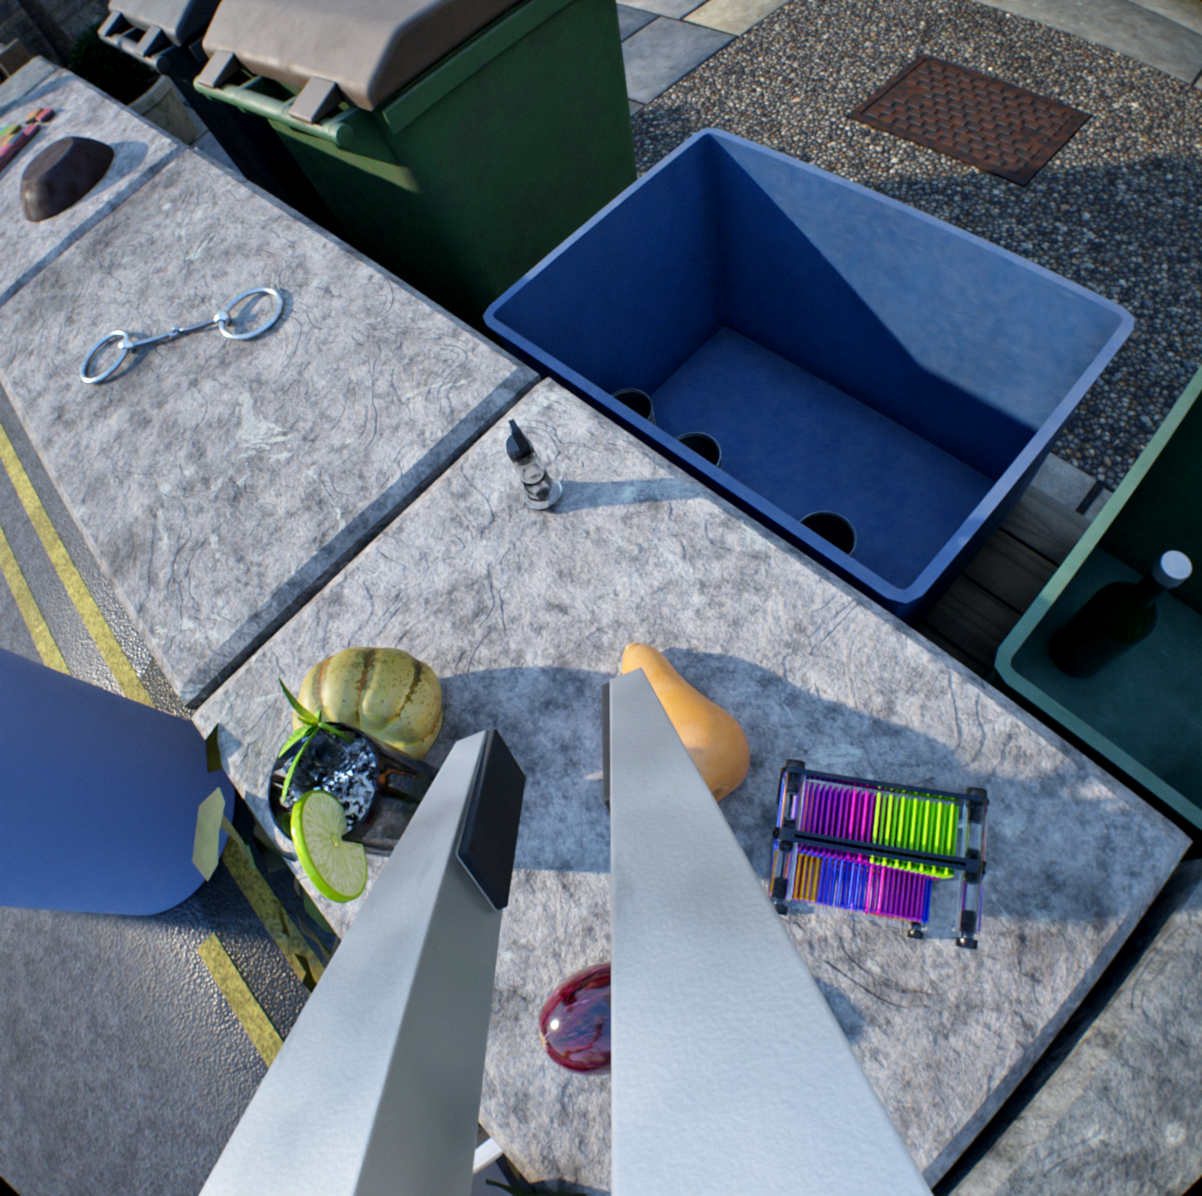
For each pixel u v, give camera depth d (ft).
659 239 3.033
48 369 2.654
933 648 1.544
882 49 7.223
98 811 3.941
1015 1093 1.266
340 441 2.122
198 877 4.850
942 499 3.147
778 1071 0.176
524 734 1.629
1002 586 2.950
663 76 7.717
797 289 3.174
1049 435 1.985
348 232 4.346
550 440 1.966
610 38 3.386
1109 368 5.135
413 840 0.357
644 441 2.414
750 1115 0.168
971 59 6.922
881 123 6.705
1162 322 5.200
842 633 1.582
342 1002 0.269
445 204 3.309
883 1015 1.266
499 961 1.446
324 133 2.791
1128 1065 1.134
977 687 1.479
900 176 6.366
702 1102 0.177
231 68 3.162
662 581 1.719
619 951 0.237
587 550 1.798
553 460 1.937
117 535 2.168
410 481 2.026
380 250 4.217
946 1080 1.198
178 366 2.448
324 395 2.218
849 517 3.204
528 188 3.615
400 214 3.543
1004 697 1.476
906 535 3.114
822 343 3.326
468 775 0.393
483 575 1.834
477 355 2.143
